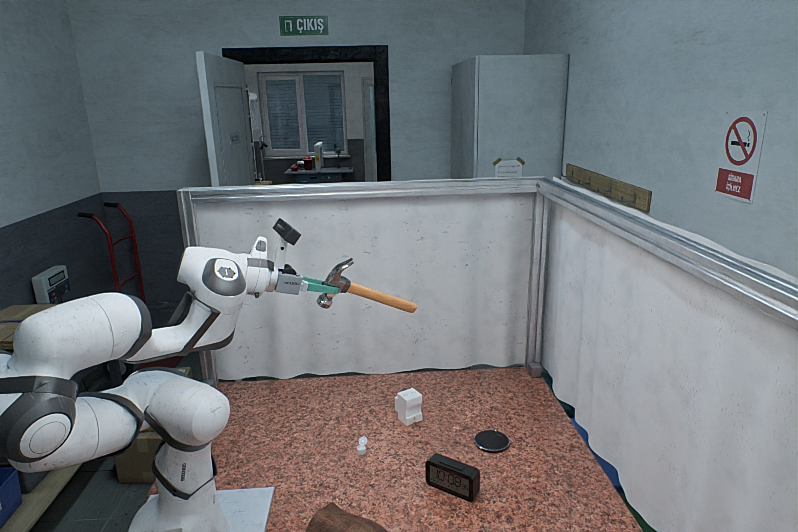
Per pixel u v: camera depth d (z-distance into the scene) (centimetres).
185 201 167.1
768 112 145.8
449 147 393.4
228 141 324.5
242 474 142.2
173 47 365.9
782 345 80.0
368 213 176.6
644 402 120.9
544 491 133.6
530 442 152.5
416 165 396.1
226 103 322.9
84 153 370.7
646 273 118.3
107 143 381.8
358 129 842.7
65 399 79.3
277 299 182.1
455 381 186.0
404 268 182.7
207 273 107.2
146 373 111.3
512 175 306.6
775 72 142.8
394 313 186.7
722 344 92.9
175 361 398.0
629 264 127.8
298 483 138.3
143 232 401.1
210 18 361.8
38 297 304.4
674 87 190.6
